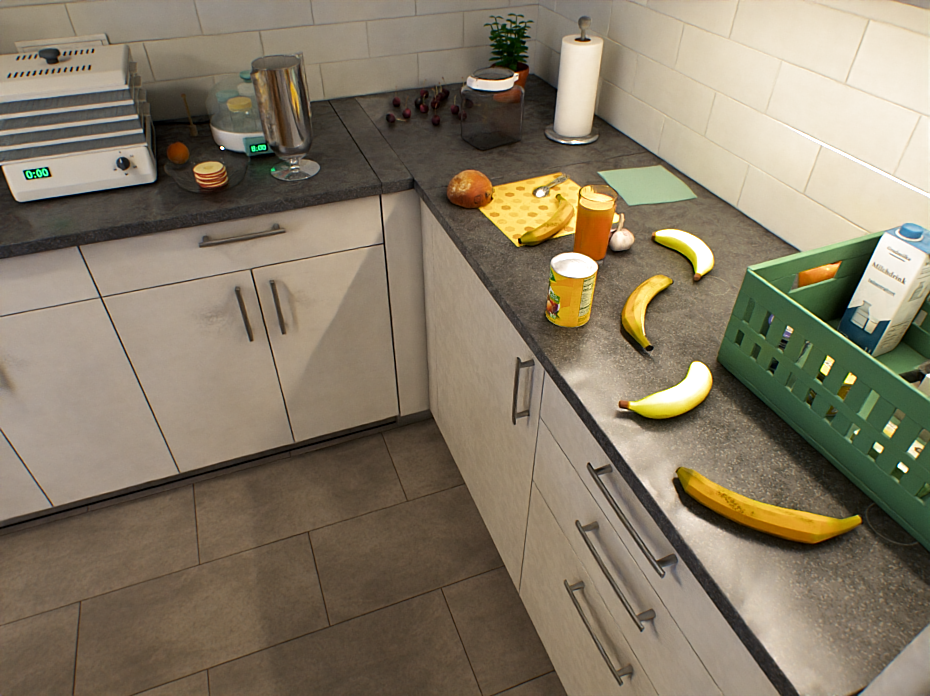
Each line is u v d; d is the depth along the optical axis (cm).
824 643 66.9
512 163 158.2
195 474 198.3
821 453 86.3
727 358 98.8
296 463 202.6
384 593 168.9
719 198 143.6
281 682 151.7
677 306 112.4
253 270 154.9
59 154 140.1
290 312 166.0
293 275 159.6
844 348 78.7
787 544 76.0
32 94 131.6
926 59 95.7
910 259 89.5
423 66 197.8
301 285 162.2
